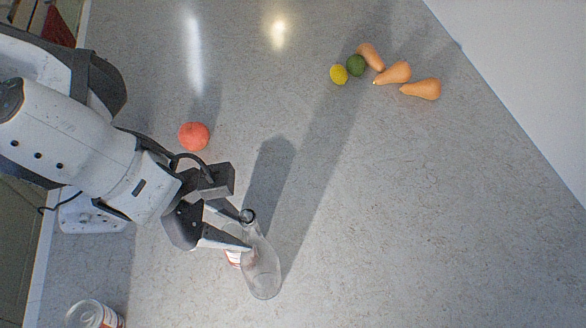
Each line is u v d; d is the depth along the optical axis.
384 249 0.860
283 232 0.889
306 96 1.156
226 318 0.777
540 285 0.806
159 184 0.402
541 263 0.834
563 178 0.957
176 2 1.476
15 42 0.444
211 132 1.077
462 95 1.147
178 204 0.485
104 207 0.436
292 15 1.411
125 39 1.341
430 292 0.801
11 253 1.519
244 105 1.138
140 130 1.086
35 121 0.347
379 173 0.984
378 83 1.162
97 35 1.358
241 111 1.124
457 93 1.153
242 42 1.320
